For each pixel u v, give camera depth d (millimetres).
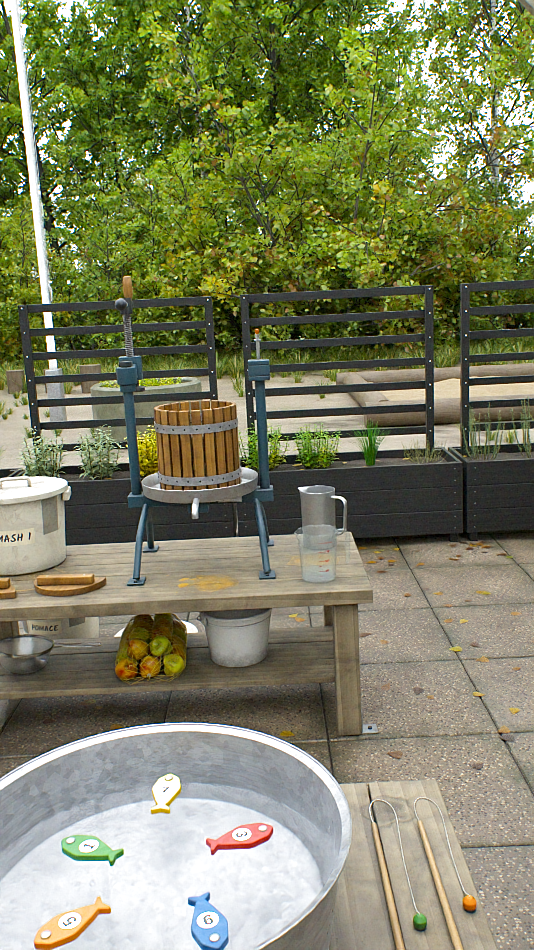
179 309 15113
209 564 2635
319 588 2372
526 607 3384
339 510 4233
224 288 14193
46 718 2666
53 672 2636
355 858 1299
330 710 2626
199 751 1368
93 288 16495
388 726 2513
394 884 1239
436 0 14481
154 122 22711
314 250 13293
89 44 18585
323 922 1018
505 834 2000
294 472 4189
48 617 2347
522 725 2485
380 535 4262
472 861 1911
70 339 16487
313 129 17431
